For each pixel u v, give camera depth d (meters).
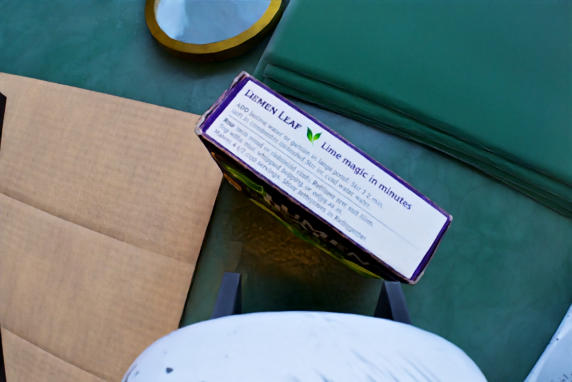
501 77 0.201
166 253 0.181
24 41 0.217
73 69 0.210
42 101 0.201
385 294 0.088
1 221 0.184
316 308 0.179
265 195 0.136
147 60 0.210
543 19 0.213
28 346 0.168
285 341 0.053
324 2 0.209
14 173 0.191
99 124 0.197
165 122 0.196
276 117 0.124
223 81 0.206
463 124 0.192
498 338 0.173
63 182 0.189
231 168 0.134
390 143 0.198
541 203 0.189
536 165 0.187
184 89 0.205
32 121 0.198
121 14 0.219
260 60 0.207
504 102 0.195
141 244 0.182
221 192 0.192
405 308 0.081
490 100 0.195
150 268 0.179
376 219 0.116
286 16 0.207
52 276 0.178
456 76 0.199
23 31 0.219
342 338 0.054
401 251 0.113
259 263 0.184
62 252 0.181
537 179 0.187
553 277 0.179
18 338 0.169
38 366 0.166
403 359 0.051
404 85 0.197
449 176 0.193
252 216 0.189
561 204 0.185
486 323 0.175
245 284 0.182
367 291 0.180
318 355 0.050
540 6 0.216
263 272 0.183
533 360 0.169
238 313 0.089
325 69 0.199
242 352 0.052
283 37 0.204
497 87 0.198
